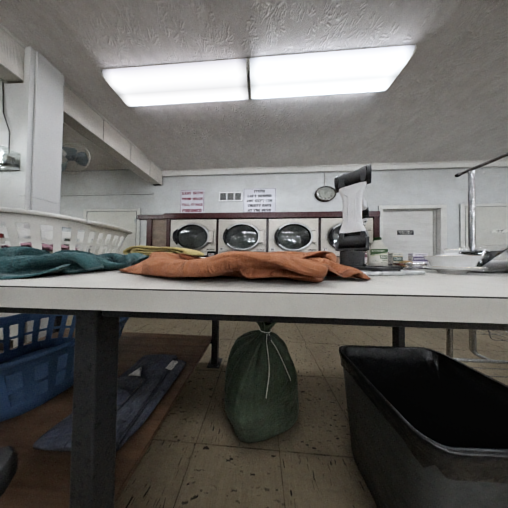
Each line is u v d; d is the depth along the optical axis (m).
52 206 1.045
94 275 0.258
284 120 1.439
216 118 1.424
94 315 0.208
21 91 0.958
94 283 0.179
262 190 2.199
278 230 2.105
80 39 0.915
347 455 0.447
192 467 0.419
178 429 0.511
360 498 0.367
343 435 0.498
